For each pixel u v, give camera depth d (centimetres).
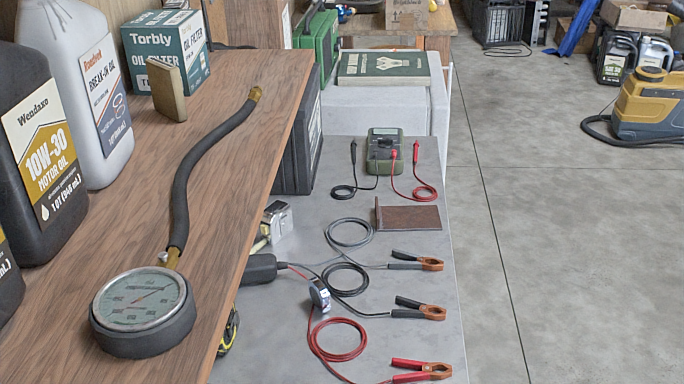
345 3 218.6
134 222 55.7
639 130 311.4
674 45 382.0
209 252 51.4
